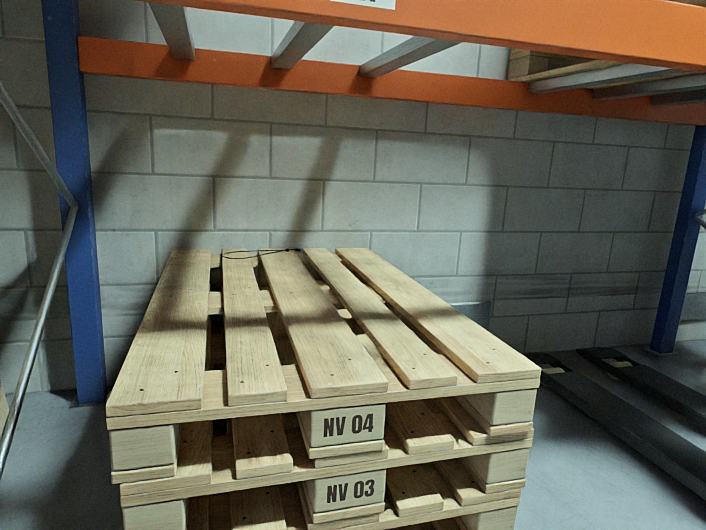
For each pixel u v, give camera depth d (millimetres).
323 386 842
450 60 2012
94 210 1775
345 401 859
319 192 1991
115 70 1581
